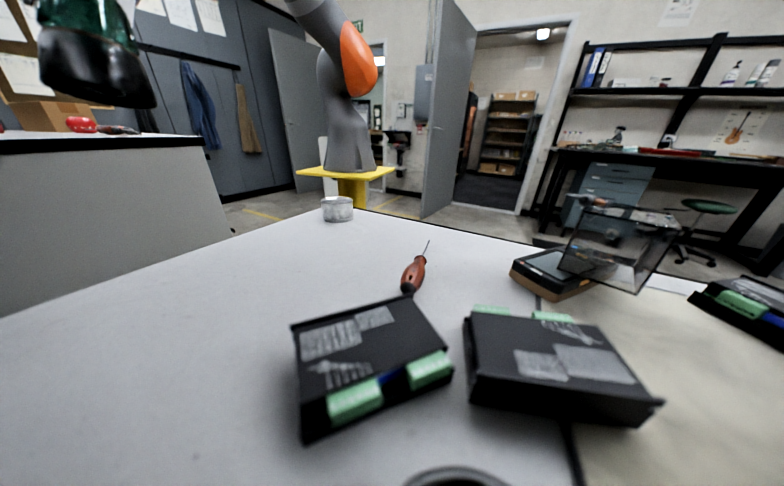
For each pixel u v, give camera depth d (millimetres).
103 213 574
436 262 334
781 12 1612
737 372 185
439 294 267
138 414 141
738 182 1996
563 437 141
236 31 2639
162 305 229
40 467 115
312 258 328
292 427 141
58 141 484
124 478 114
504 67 5269
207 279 272
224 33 2544
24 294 493
